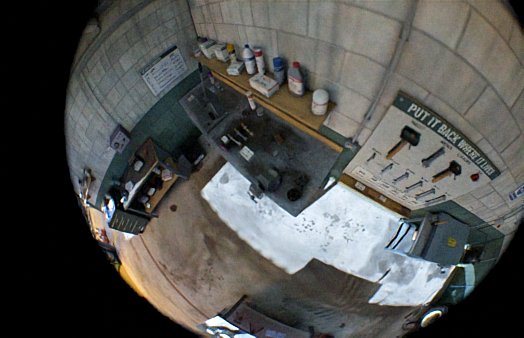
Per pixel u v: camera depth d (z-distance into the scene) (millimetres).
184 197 1685
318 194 1898
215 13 964
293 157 1278
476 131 394
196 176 1927
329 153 1305
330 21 585
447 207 827
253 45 1021
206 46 1209
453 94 422
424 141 662
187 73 1650
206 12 1016
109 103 640
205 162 2087
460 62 322
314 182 1150
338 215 1718
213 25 1115
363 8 456
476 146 416
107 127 661
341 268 1245
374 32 506
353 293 951
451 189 676
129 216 772
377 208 1741
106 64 427
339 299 906
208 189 1832
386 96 688
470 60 279
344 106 929
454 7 203
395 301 654
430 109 548
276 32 814
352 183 1465
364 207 1766
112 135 747
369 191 1378
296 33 746
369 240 1468
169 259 919
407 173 906
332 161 1260
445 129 525
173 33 1141
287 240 1509
